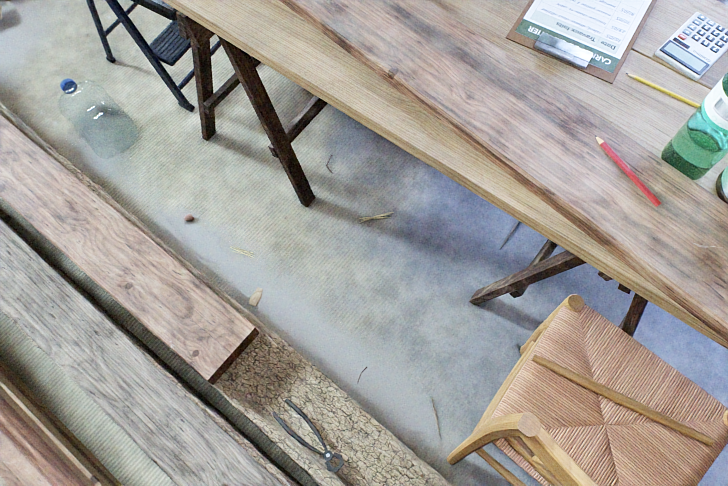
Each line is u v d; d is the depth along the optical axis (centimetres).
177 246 183.7
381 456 140.1
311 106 173.2
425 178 193.2
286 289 177.5
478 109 107.2
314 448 139.6
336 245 183.5
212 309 148.7
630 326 126.6
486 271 179.6
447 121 107.9
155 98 207.6
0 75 212.1
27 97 208.4
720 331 92.1
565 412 118.8
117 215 160.0
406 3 118.1
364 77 115.1
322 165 195.8
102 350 140.8
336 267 180.5
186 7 123.5
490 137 104.7
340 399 145.5
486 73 110.6
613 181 100.7
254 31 120.3
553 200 100.6
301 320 173.4
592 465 114.6
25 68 213.8
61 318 144.2
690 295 92.2
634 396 119.9
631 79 114.4
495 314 174.0
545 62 116.3
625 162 102.2
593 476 113.7
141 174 194.8
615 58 116.0
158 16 223.6
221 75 211.7
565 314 127.2
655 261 94.5
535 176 101.3
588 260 101.3
